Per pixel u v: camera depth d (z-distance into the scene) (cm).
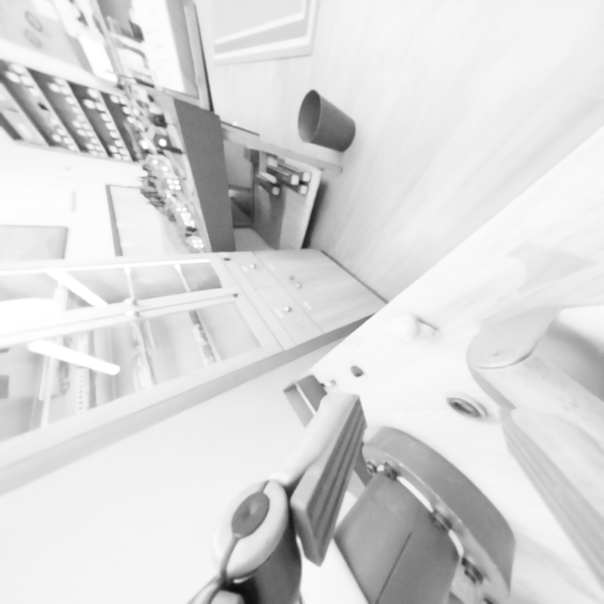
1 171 164.7
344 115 88.8
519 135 57.2
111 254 126.2
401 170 86.4
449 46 61.5
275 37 112.6
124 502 53.9
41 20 180.5
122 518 51.8
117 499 53.9
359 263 128.5
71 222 139.5
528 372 6.6
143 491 56.3
